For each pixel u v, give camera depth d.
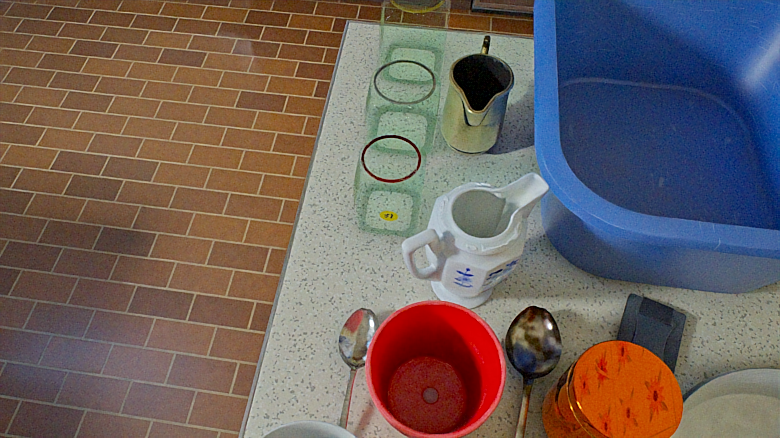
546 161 0.466
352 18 1.946
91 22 1.944
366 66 0.741
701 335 0.541
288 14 1.959
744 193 0.624
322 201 0.627
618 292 0.566
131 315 1.367
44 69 1.823
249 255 1.453
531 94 0.712
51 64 1.835
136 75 1.805
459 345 0.490
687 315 0.552
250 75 1.801
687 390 0.513
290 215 1.517
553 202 0.534
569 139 0.667
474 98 0.668
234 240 1.477
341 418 0.492
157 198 1.550
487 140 0.630
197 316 1.364
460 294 0.531
